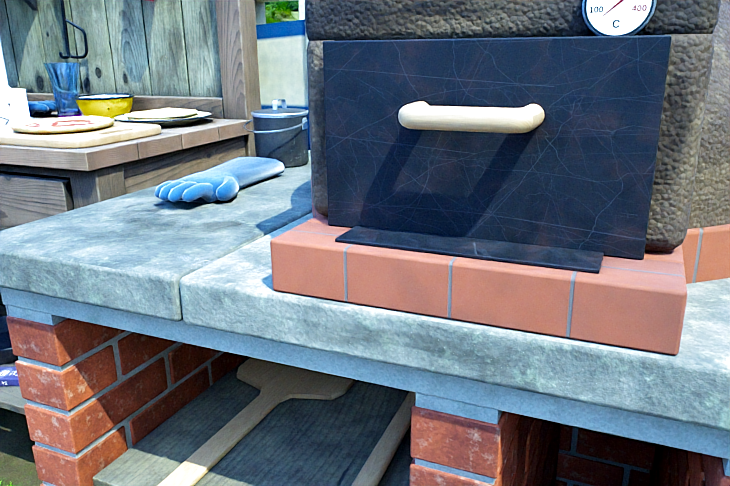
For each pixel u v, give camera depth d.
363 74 0.648
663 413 0.545
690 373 0.526
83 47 1.761
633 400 0.553
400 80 0.634
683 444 0.578
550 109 0.584
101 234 0.907
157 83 1.692
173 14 1.610
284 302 0.679
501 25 0.595
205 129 1.415
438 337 0.614
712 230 0.681
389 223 0.684
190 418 1.149
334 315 0.657
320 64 0.681
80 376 0.957
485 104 0.607
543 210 0.613
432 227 0.665
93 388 0.983
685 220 0.586
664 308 0.525
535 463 0.998
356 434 1.095
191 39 1.610
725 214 0.692
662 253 0.608
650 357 0.538
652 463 1.366
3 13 1.847
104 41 1.725
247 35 1.536
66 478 0.992
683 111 0.554
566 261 0.578
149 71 1.696
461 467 0.683
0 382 1.557
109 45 1.723
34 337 0.924
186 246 0.847
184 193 1.020
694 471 0.741
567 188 0.598
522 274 0.567
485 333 0.593
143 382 1.086
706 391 0.525
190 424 1.131
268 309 0.690
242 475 0.995
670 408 0.541
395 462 1.020
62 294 0.823
